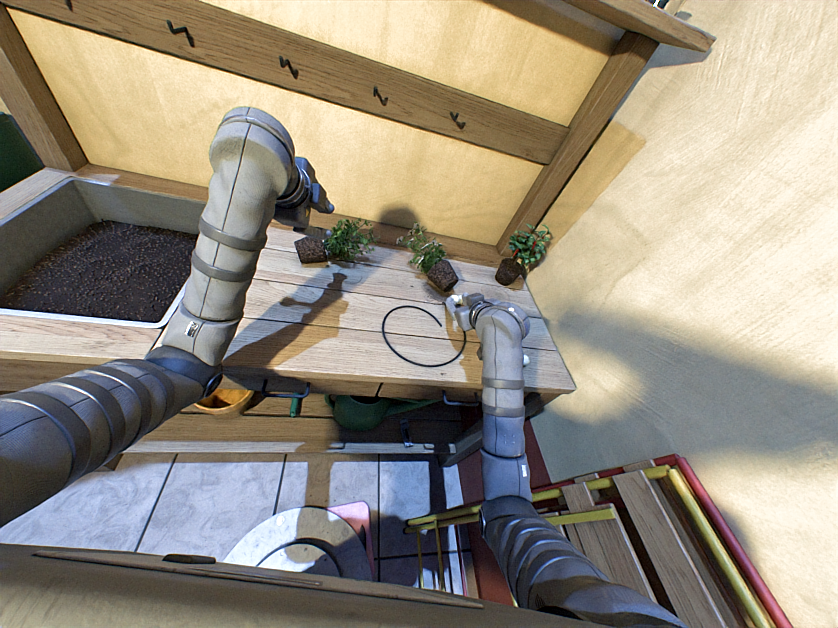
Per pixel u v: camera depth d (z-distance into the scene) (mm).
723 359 496
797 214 435
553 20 640
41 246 683
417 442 1190
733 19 543
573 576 267
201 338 393
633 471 554
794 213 438
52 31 602
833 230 401
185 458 1126
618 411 662
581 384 767
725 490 473
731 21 546
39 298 618
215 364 425
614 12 521
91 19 572
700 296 539
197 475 1103
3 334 470
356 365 608
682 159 598
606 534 559
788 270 437
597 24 650
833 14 425
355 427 1127
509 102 753
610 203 751
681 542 477
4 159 692
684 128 602
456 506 1273
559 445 813
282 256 758
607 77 688
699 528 467
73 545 909
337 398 1073
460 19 629
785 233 444
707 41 532
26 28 596
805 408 405
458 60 681
